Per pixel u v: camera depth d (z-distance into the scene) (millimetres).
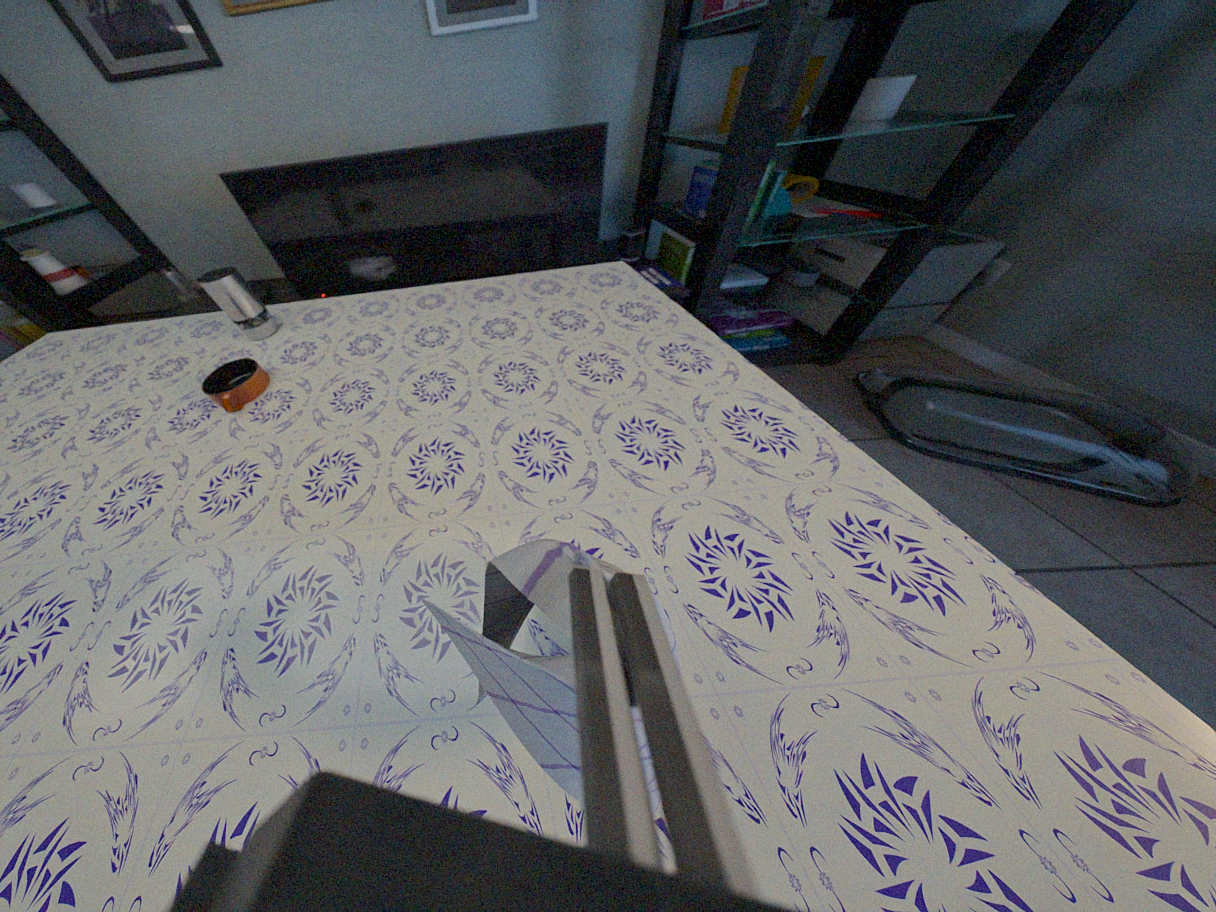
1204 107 714
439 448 418
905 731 208
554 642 260
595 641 71
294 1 854
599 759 52
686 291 956
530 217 932
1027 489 804
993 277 1050
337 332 671
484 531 332
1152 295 810
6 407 593
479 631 271
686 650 248
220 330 734
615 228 1308
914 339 1242
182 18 880
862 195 996
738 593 271
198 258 1371
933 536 287
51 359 715
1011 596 252
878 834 182
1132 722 202
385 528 346
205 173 1151
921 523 296
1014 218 990
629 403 441
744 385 443
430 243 981
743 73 792
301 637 281
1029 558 701
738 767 205
